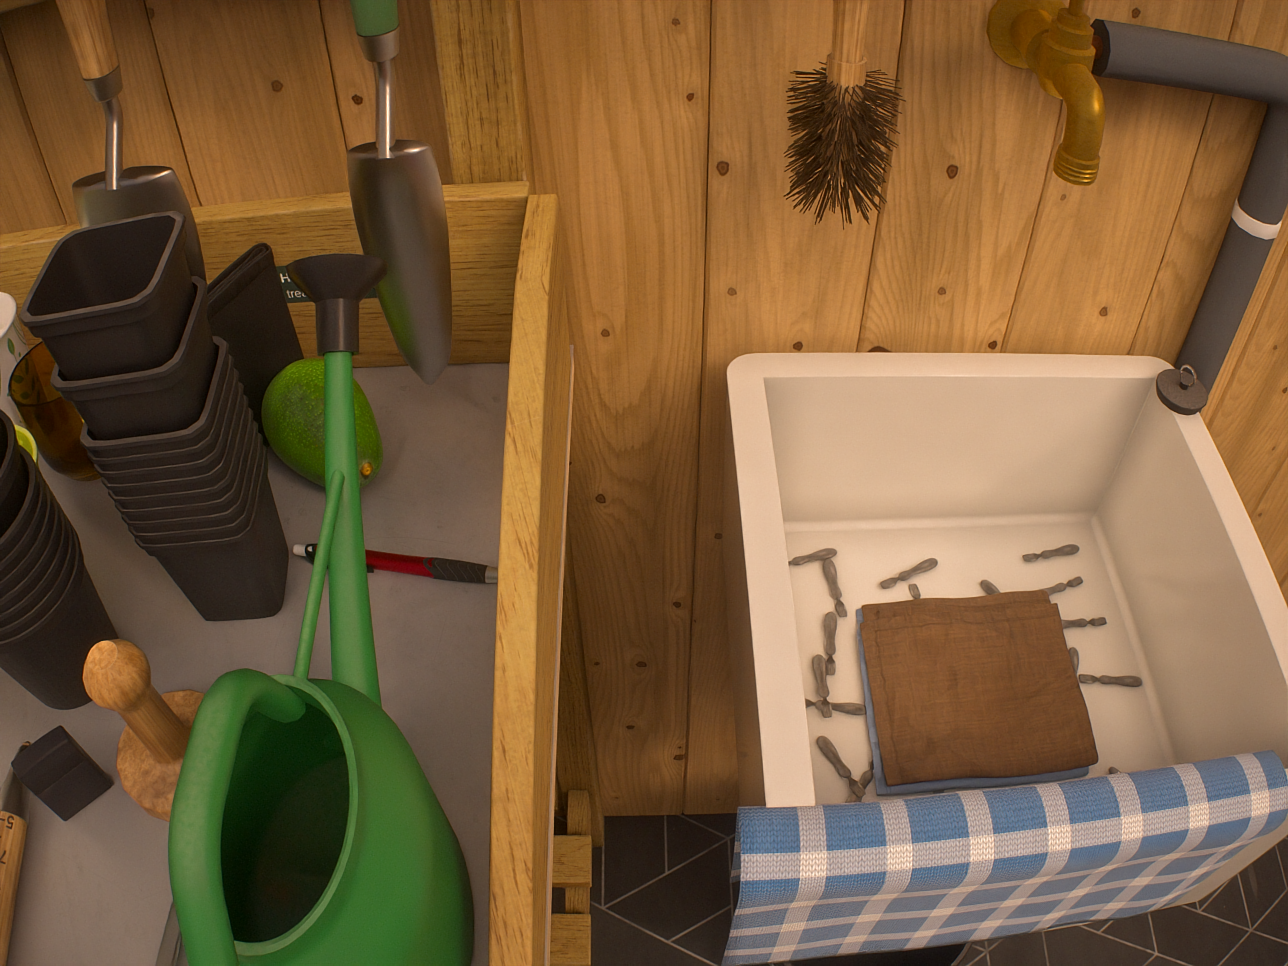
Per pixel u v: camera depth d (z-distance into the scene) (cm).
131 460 43.2
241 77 59.0
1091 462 81.0
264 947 28.3
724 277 72.3
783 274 72.1
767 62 59.6
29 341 66.0
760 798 54.7
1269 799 48.3
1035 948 124.9
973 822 49.2
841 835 49.2
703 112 62.4
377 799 34.1
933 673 74.4
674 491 89.5
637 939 129.7
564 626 96.3
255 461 50.5
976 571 82.3
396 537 58.9
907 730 71.2
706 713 119.3
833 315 74.9
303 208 59.5
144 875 43.7
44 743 42.7
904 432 78.4
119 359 39.5
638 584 99.6
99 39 45.7
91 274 42.8
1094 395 75.4
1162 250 69.4
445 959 37.0
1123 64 54.0
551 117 62.5
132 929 41.6
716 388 80.4
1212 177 64.2
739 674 69.9
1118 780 50.6
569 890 114.8
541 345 51.3
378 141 50.4
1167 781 49.9
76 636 47.1
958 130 62.9
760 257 71.0
